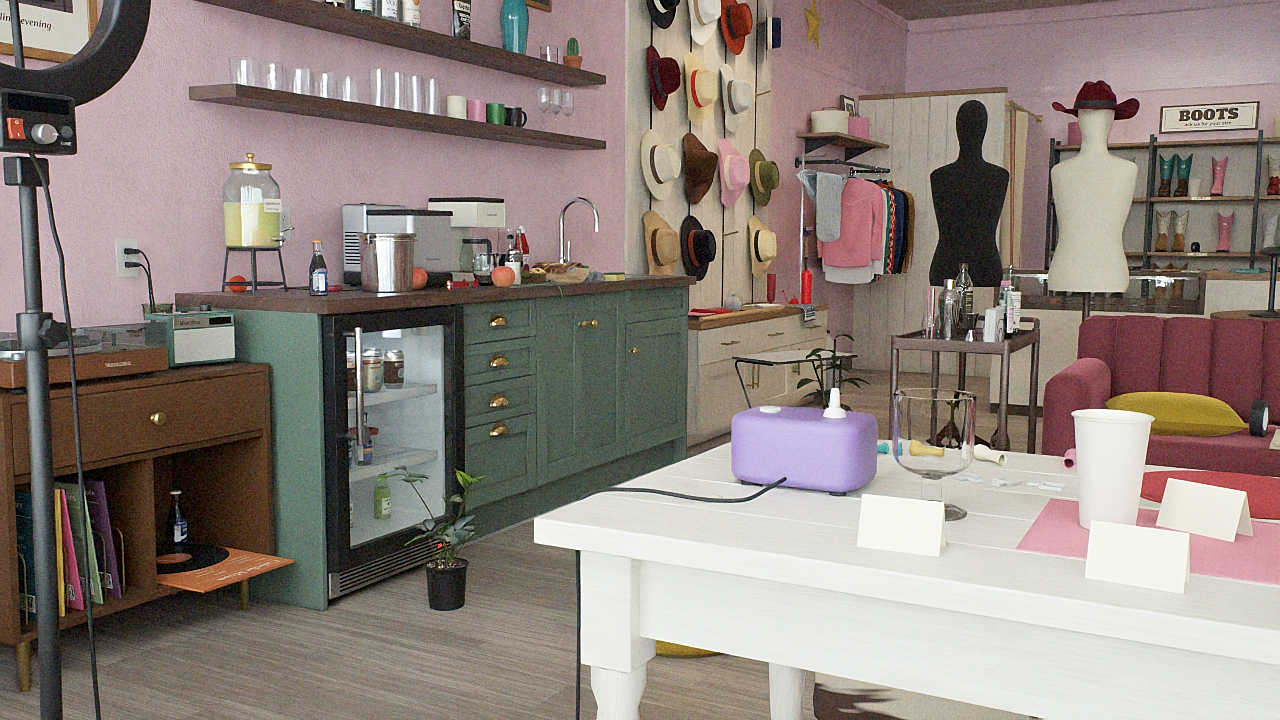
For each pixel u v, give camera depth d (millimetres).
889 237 8383
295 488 3300
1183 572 1116
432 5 4463
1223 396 4039
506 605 3350
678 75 5988
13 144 1347
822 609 1282
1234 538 1300
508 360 4052
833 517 1396
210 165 3566
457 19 4458
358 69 4119
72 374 1415
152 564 2982
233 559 3244
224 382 3128
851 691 2722
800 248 7775
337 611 3294
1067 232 5024
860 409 7190
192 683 2773
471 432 3869
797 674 1950
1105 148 4955
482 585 3539
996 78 9967
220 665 2886
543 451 4273
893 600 1175
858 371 9220
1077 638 1152
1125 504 1325
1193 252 9044
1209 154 9235
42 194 3088
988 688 1200
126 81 3293
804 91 8112
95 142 3217
